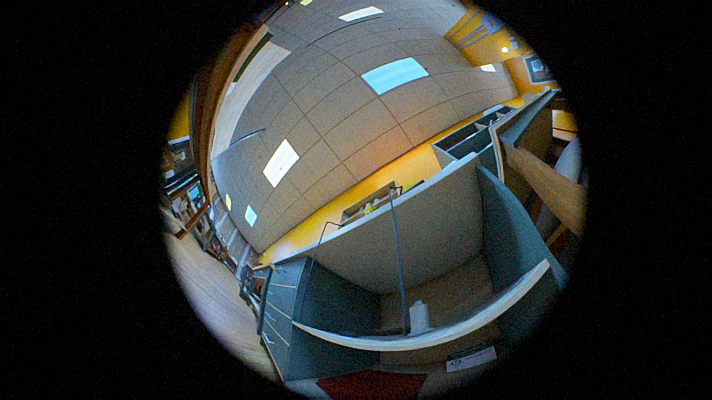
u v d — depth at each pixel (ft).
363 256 1.623
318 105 6.633
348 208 6.013
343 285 1.865
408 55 4.532
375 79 5.880
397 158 8.228
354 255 1.618
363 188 7.826
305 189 9.410
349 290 1.885
